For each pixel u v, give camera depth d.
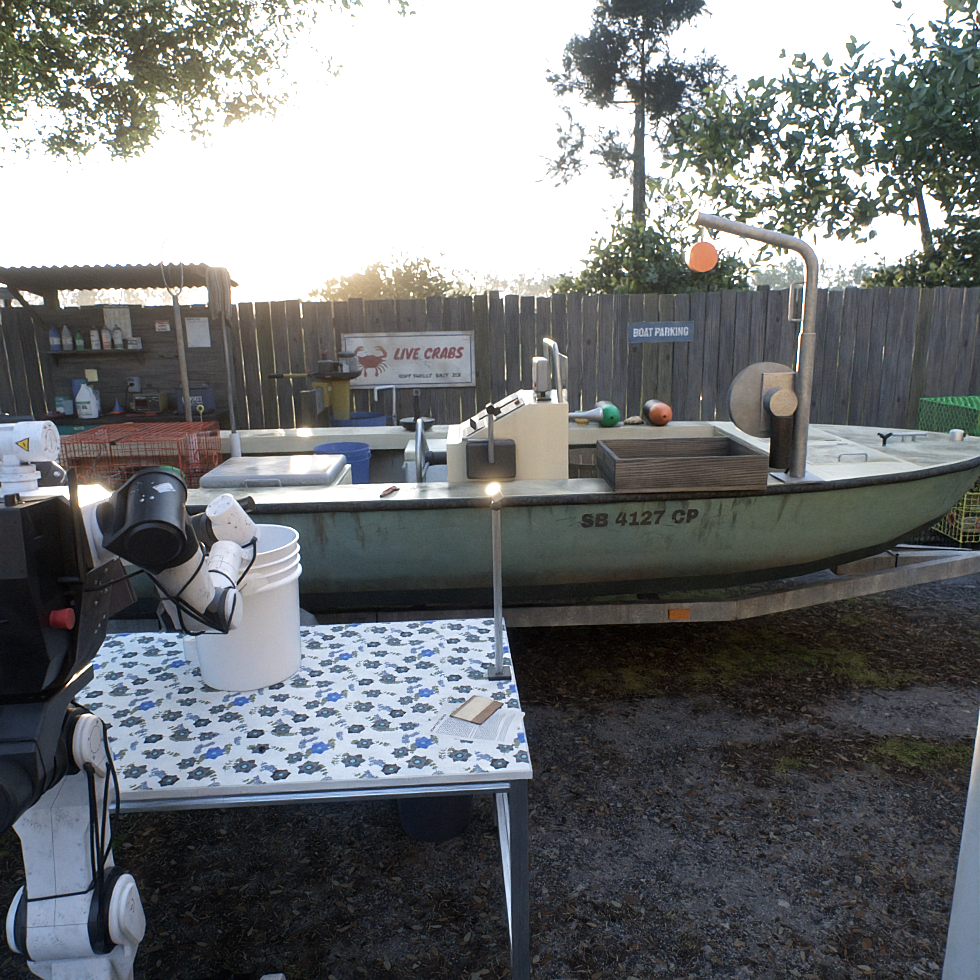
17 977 2.035
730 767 2.877
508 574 3.104
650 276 8.054
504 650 2.198
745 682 3.510
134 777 1.638
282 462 3.482
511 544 3.031
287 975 2.023
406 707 1.899
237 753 1.718
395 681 2.031
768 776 2.818
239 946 2.118
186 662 2.166
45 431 1.259
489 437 3.047
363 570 3.062
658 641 3.950
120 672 2.115
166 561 1.248
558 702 3.370
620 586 3.186
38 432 1.246
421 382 7.111
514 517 2.972
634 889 2.292
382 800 2.729
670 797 2.712
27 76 11.426
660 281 8.612
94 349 6.480
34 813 1.332
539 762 2.934
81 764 1.296
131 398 6.695
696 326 7.078
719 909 2.210
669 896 2.262
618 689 3.472
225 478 3.223
